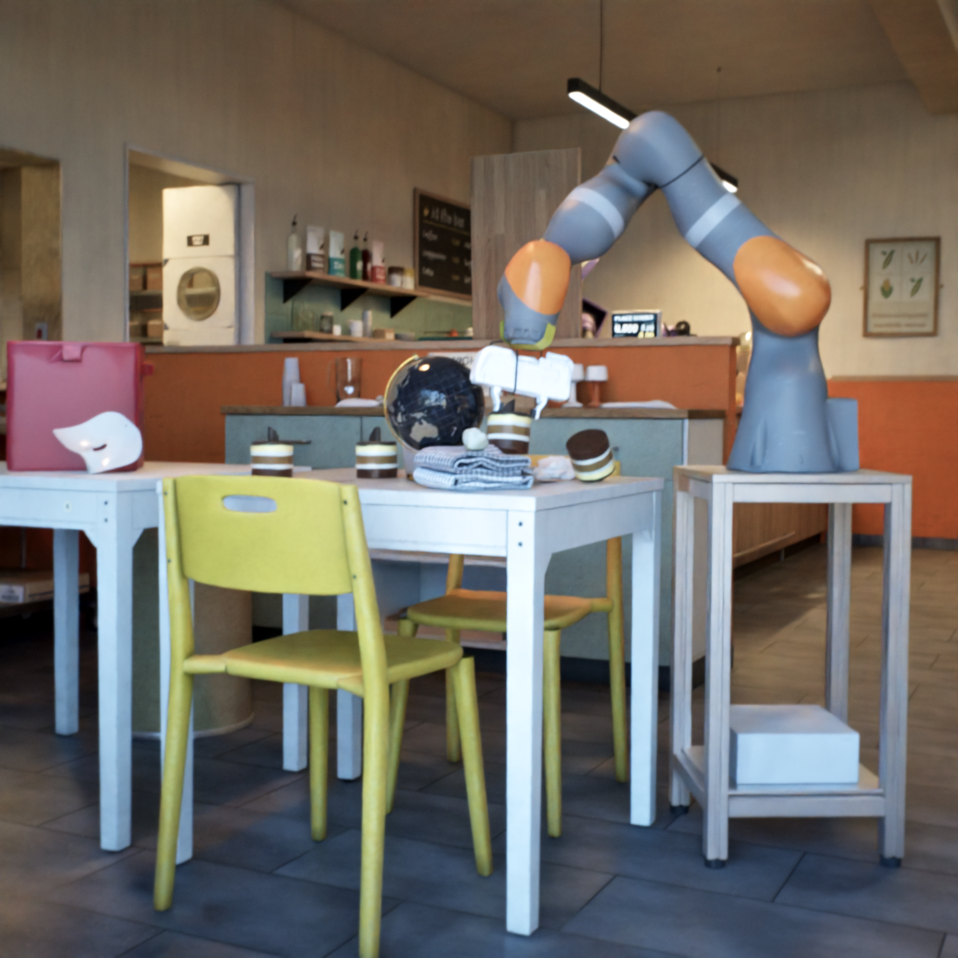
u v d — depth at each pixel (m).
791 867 2.529
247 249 6.779
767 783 2.575
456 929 2.215
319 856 2.570
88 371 2.794
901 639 2.511
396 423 2.555
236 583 2.173
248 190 6.764
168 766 2.284
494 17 7.156
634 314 6.108
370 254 7.535
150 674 3.455
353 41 7.623
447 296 8.778
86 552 5.652
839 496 2.496
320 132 7.328
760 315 2.607
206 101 6.397
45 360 2.776
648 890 2.401
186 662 2.283
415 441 2.551
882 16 6.302
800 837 2.707
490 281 4.867
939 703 3.965
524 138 9.654
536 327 2.516
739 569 6.838
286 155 7.030
